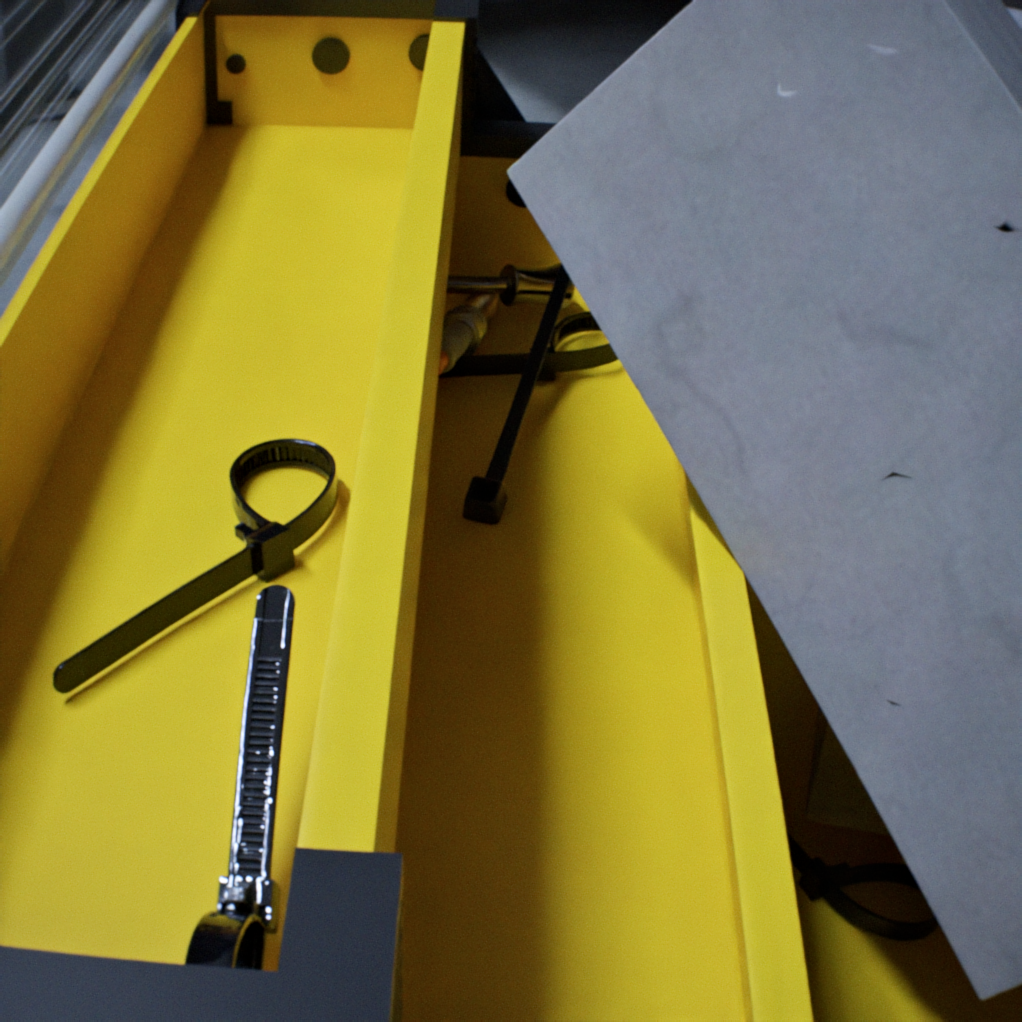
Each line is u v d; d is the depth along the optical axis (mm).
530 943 312
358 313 416
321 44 506
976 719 311
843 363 316
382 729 219
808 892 429
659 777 353
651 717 370
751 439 333
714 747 361
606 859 332
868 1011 396
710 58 321
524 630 394
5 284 715
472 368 488
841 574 325
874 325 310
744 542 339
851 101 303
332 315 414
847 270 311
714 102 322
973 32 288
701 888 326
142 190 433
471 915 318
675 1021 296
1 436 315
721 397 335
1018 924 312
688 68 324
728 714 303
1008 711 306
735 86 319
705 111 324
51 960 179
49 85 417
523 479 449
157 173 451
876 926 415
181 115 480
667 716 370
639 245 341
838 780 420
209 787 272
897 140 299
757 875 268
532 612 400
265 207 469
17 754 275
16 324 321
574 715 369
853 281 311
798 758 477
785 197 317
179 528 334
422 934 313
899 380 309
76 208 357
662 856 333
